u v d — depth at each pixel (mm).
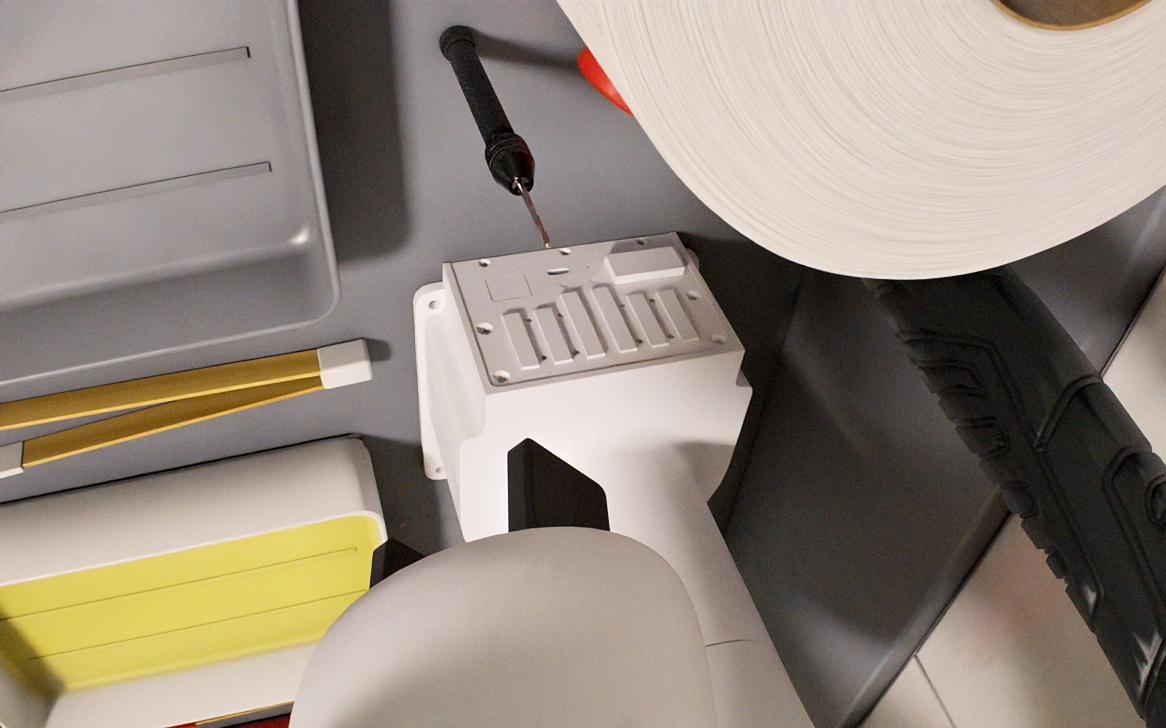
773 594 577
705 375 376
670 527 358
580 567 123
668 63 81
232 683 530
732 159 91
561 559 124
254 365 392
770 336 496
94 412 368
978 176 103
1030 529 178
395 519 510
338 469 430
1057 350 182
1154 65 99
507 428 361
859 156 95
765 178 94
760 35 81
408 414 452
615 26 76
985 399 188
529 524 143
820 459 485
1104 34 93
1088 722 333
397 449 468
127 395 374
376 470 475
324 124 326
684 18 78
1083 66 95
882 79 89
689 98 84
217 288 336
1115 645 158
